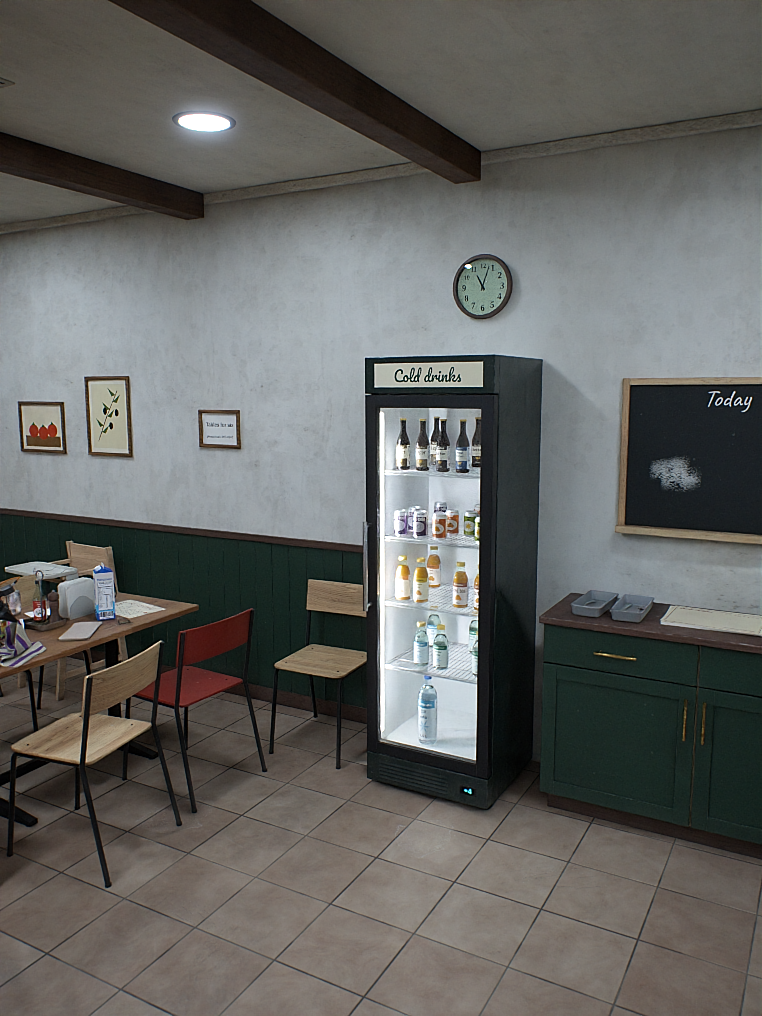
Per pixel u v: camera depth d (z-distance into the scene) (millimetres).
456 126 3394
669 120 3324
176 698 3555
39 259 5313
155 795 3725
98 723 3397
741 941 2731
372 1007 2443
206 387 4773
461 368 3327
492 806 3619
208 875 3109
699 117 3289
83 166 3825
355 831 3417
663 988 2517
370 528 3635
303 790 3767
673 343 3497
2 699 4887
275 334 4489
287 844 3320
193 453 4885
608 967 2610
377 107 2921
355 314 4230
